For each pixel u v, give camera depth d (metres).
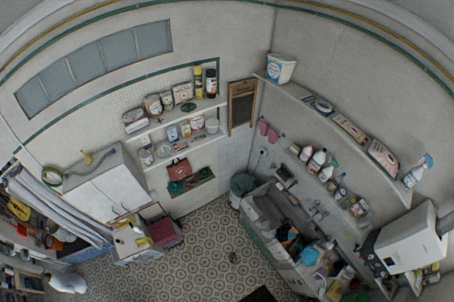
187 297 1.611
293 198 1.667
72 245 1.438
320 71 0.868
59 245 1.292
